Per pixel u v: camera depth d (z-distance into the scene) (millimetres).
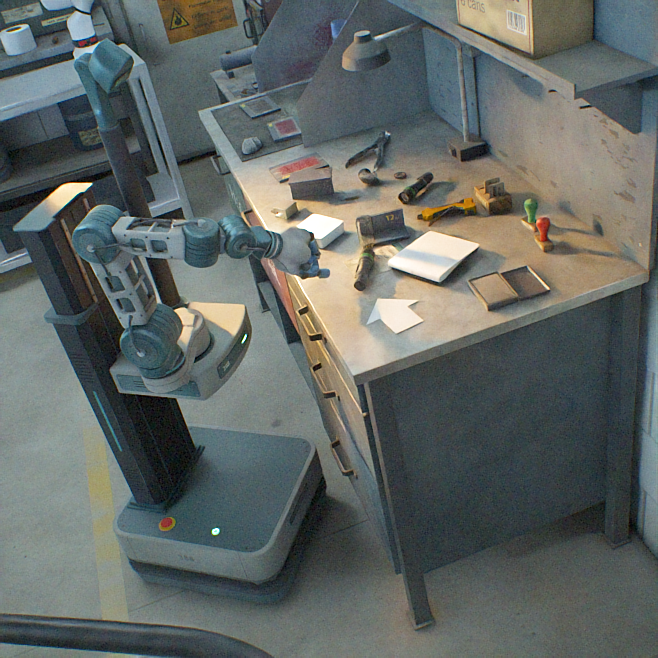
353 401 1848
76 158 4699
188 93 4699
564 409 1964
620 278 1730
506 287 1753
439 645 2110
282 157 2549
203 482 2382
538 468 2049
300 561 2354
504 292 1740
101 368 2033
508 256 1874
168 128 4768
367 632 2177
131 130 4908
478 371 1809
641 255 1739
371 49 2052
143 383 2023
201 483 2380
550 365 1870
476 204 2093
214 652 770
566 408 1964
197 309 2185
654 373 1903
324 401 2371
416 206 2141
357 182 2316
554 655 2032
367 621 2204
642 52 1512
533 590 2189
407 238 2019
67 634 806
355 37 2062
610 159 1732
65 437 3060
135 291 1711
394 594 2256
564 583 2189
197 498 2335
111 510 2711
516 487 2061
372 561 2358
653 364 1887
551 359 1861
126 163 1947
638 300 1785
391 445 1780
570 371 1901
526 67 1583
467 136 2307
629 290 1761
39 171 4639
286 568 2258
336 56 2456
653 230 1679
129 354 1797
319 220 2103
